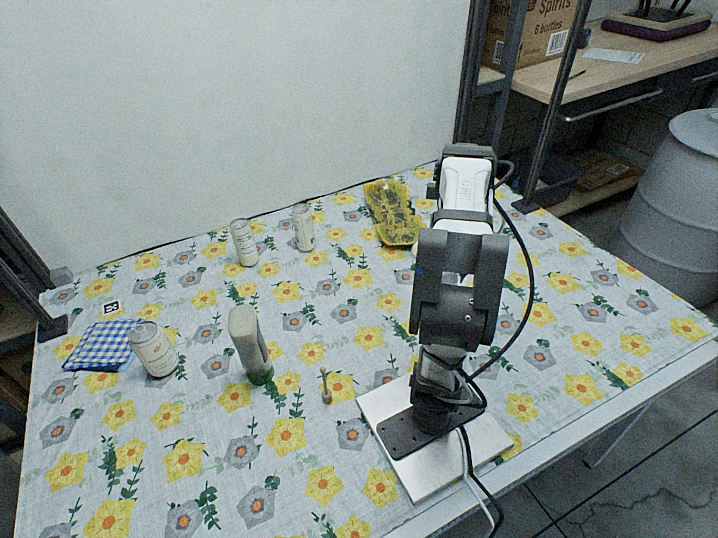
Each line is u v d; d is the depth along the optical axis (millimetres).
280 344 919
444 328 442
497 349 879
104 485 719
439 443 724
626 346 869
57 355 930
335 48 1086
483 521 1298
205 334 952
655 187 1662
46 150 935
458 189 500
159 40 903
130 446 767
